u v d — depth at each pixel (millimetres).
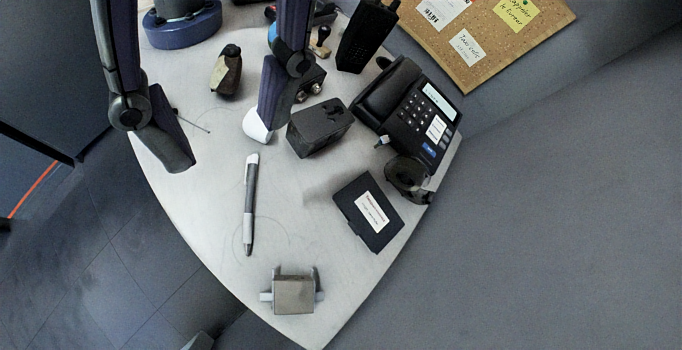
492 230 193
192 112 204
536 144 226
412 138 326
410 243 315
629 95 78
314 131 222
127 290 397
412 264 262
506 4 212
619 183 71
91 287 272
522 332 77
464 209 274
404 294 217
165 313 467
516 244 148
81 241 307
